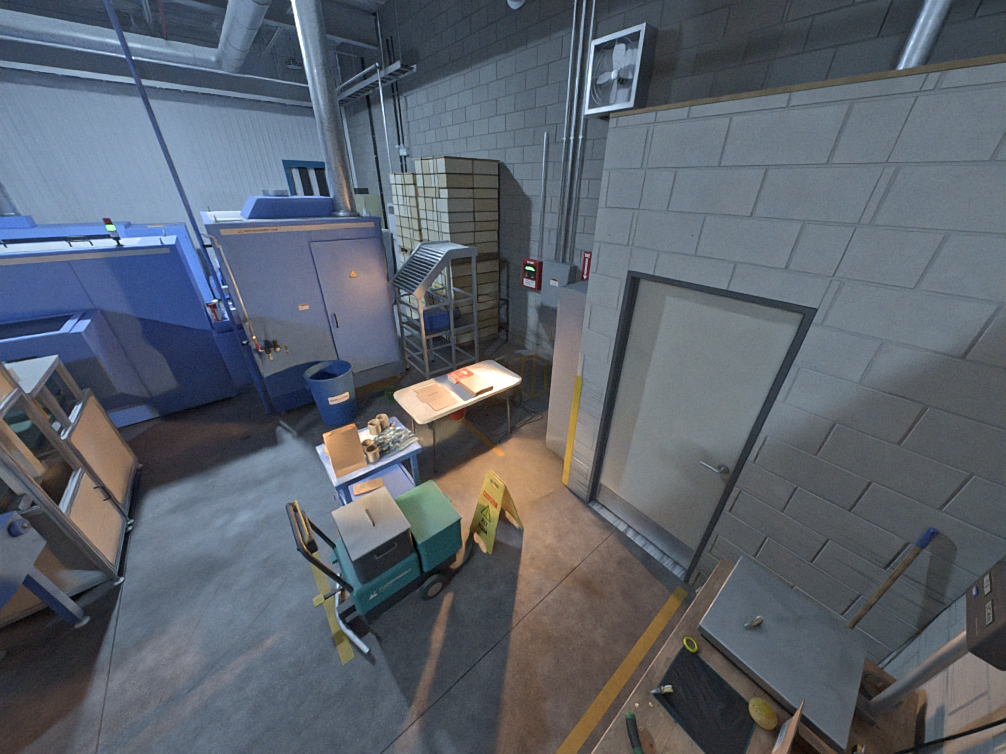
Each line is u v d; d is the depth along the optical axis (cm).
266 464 343.7
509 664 203.1
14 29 525.9
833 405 151.7
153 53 619.4
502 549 267.9
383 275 424.4
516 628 219.9
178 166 802.6
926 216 116.7
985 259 110.0
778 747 107.5
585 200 418.7
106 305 338.5
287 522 285.4
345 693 189.9
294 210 367.2
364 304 422.9
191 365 400.1
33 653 202.2
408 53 606.3
